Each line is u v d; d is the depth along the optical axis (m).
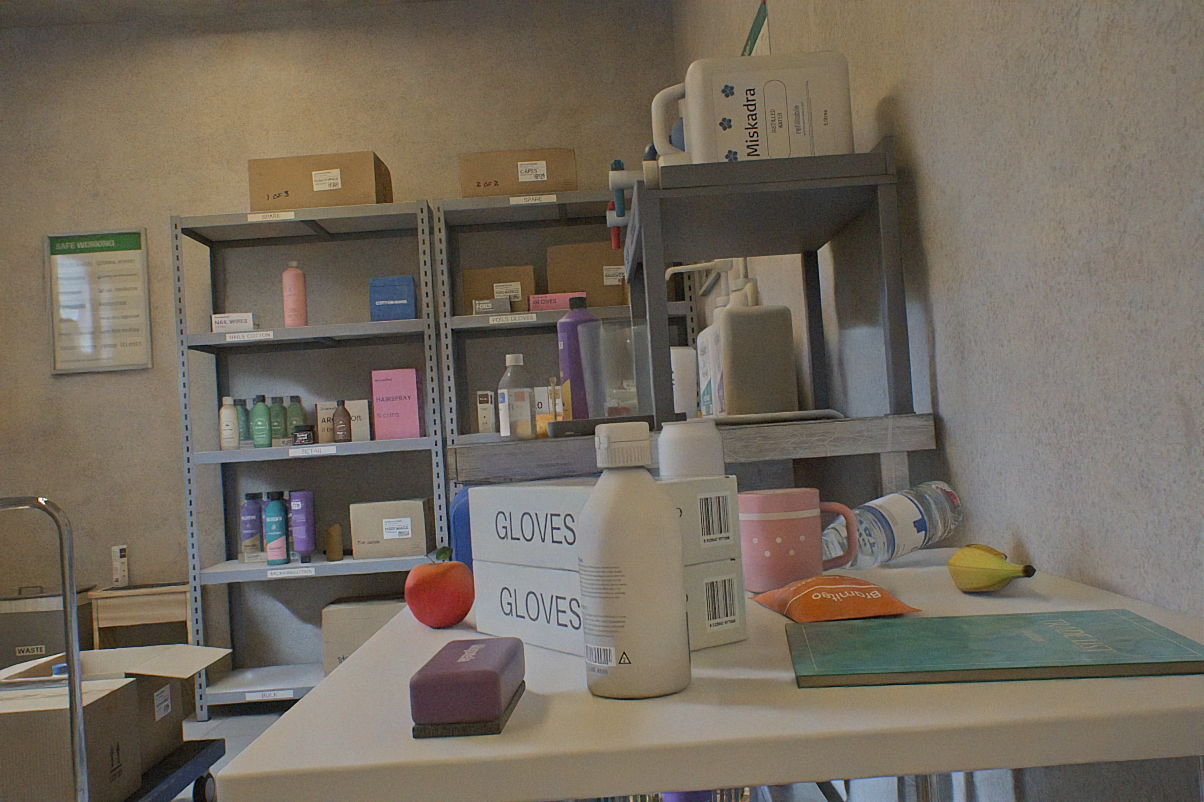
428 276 3.804
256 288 4.233
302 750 0.560
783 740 0.529
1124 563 0.884
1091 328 0.915
